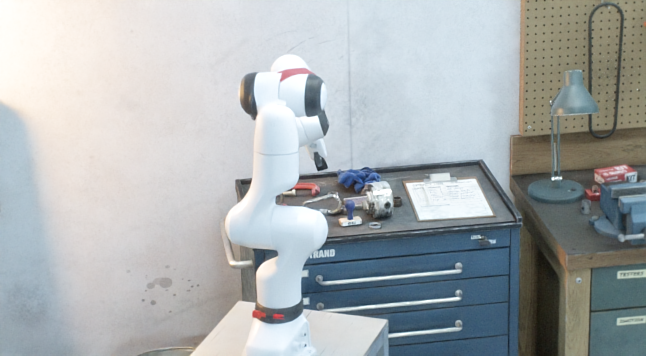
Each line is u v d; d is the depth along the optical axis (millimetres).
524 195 5075
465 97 5139
